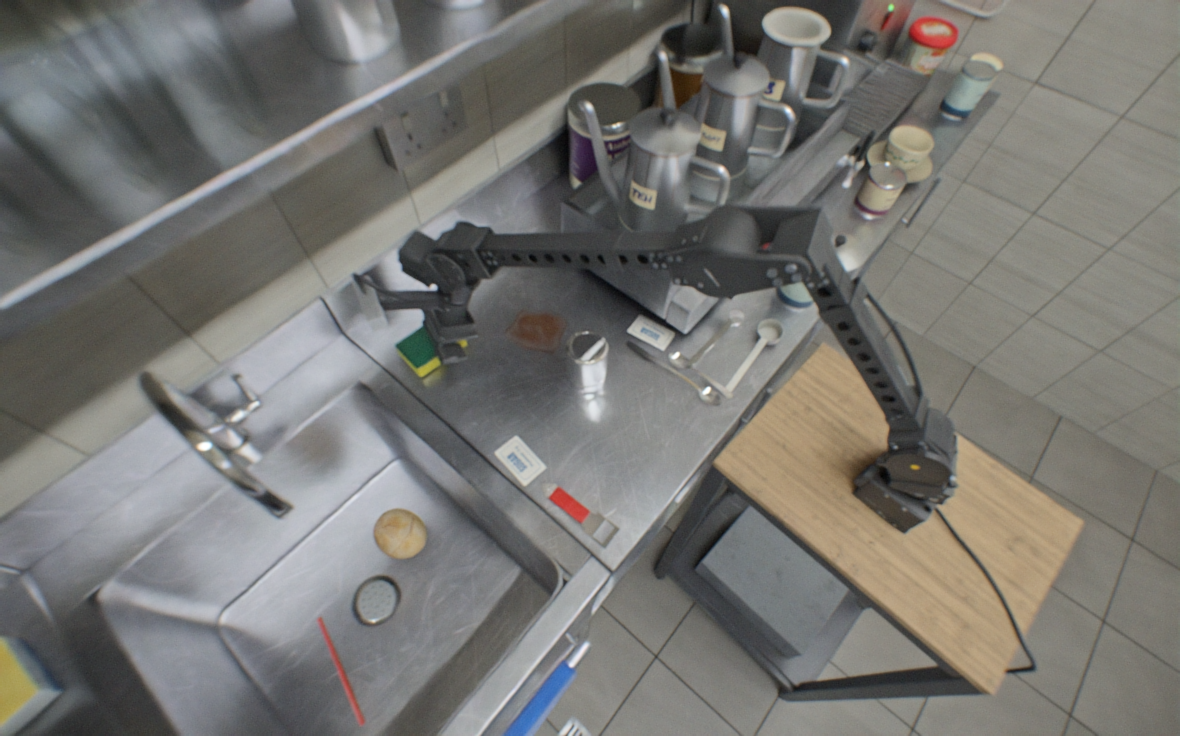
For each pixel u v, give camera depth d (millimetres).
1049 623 1581
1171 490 1789
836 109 1180
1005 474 885
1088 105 1344
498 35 605
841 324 643
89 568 804
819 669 1392
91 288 441
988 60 1366
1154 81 1244
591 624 1564
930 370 2011
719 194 896
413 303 879
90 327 692
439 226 1047
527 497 878
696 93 1234
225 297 810
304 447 953
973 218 1691
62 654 747
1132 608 1605
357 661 996
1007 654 753
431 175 978
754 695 1481
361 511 1134
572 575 809
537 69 1028
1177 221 1375
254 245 798
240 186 485
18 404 679
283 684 976
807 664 1384
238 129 505
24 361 658
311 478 1014
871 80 1371
